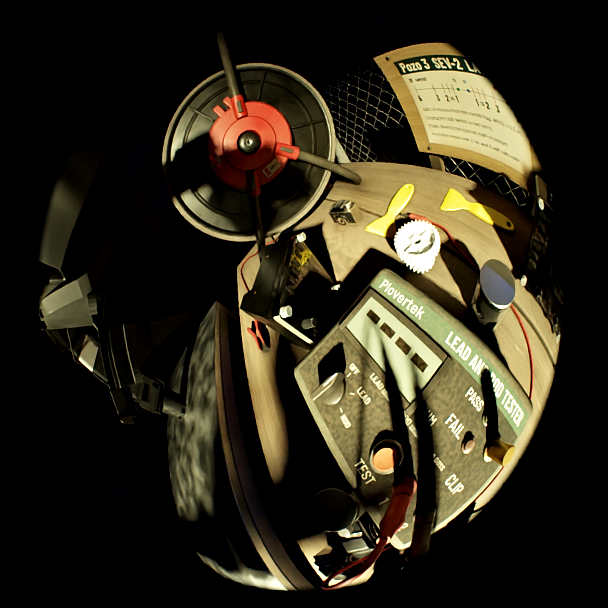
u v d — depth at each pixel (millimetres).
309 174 285
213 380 263
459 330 72
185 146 183
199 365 335
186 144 182
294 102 199
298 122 224
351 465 74
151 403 216
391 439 68
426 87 81
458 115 75
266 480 643
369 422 84
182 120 152
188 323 1343
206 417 224
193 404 274
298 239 172
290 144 229
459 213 145
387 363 96
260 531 77
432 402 65
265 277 169
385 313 115
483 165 95
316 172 287
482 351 54
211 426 205
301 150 241
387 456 61
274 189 284
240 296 435
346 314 140
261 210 298
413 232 157
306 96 195
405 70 79
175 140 168
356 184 337
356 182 305
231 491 117
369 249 229
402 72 86
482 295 73
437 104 92
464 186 147
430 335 86
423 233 147
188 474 171
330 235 307
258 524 87
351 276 228
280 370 227
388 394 87
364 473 65
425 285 151
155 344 77
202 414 236
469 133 81
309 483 116
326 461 124
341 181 399
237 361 1397
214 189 247
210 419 215
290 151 229
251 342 303
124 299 1926
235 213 284
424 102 109
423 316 95
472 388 50
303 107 207
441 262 146
